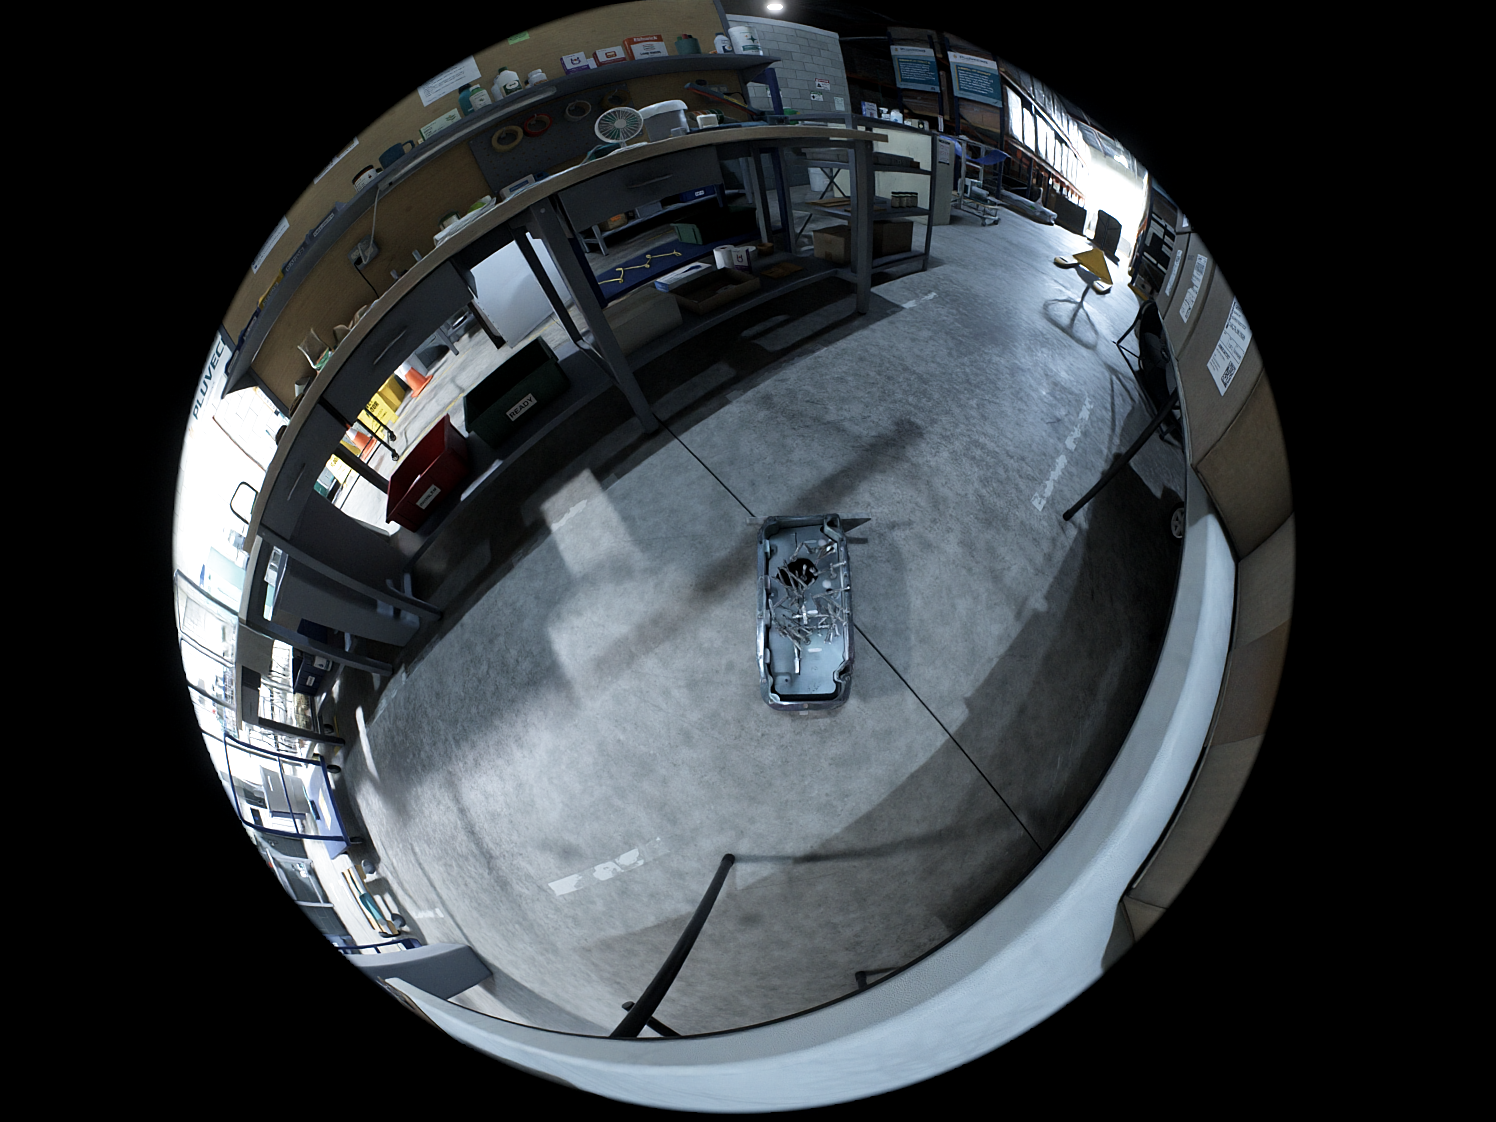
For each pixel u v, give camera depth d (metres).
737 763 0.723
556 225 0.463
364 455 2.015
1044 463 0.870
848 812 0.629
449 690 0.910
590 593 0.961
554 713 0.834
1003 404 0.990
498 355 1.851
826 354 1.203
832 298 1.386
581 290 0.636
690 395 1.216
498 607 1.003
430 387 2.069
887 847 0.569
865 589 0.836
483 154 0.347
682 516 1.008
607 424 1.237
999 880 0.429
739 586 0.896
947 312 1.258
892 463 0.963
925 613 0.783
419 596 1.107
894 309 1.296
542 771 0.767
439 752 0.818
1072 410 0.930
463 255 0.648
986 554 0.805
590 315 0.705
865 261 1.034
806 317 1.333
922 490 0.913
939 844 0.539
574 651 0.899
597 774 0.751
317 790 0.562
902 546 0.861
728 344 1.319
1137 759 0.062
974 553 0.814
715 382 1.224
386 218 0.290
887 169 0.780
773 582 0.818
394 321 0.364
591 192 0.432
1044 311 1.236
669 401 1.223
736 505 0.992
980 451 0.930
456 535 1.186
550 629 0.938
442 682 0.927
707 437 1.114
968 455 0.931
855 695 0.741
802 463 1.012
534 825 0.697
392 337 0.385
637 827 0.681
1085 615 0.662
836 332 1.258
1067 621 0.675
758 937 0.501
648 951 0.494
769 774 0.701
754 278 1.098
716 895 0.442
